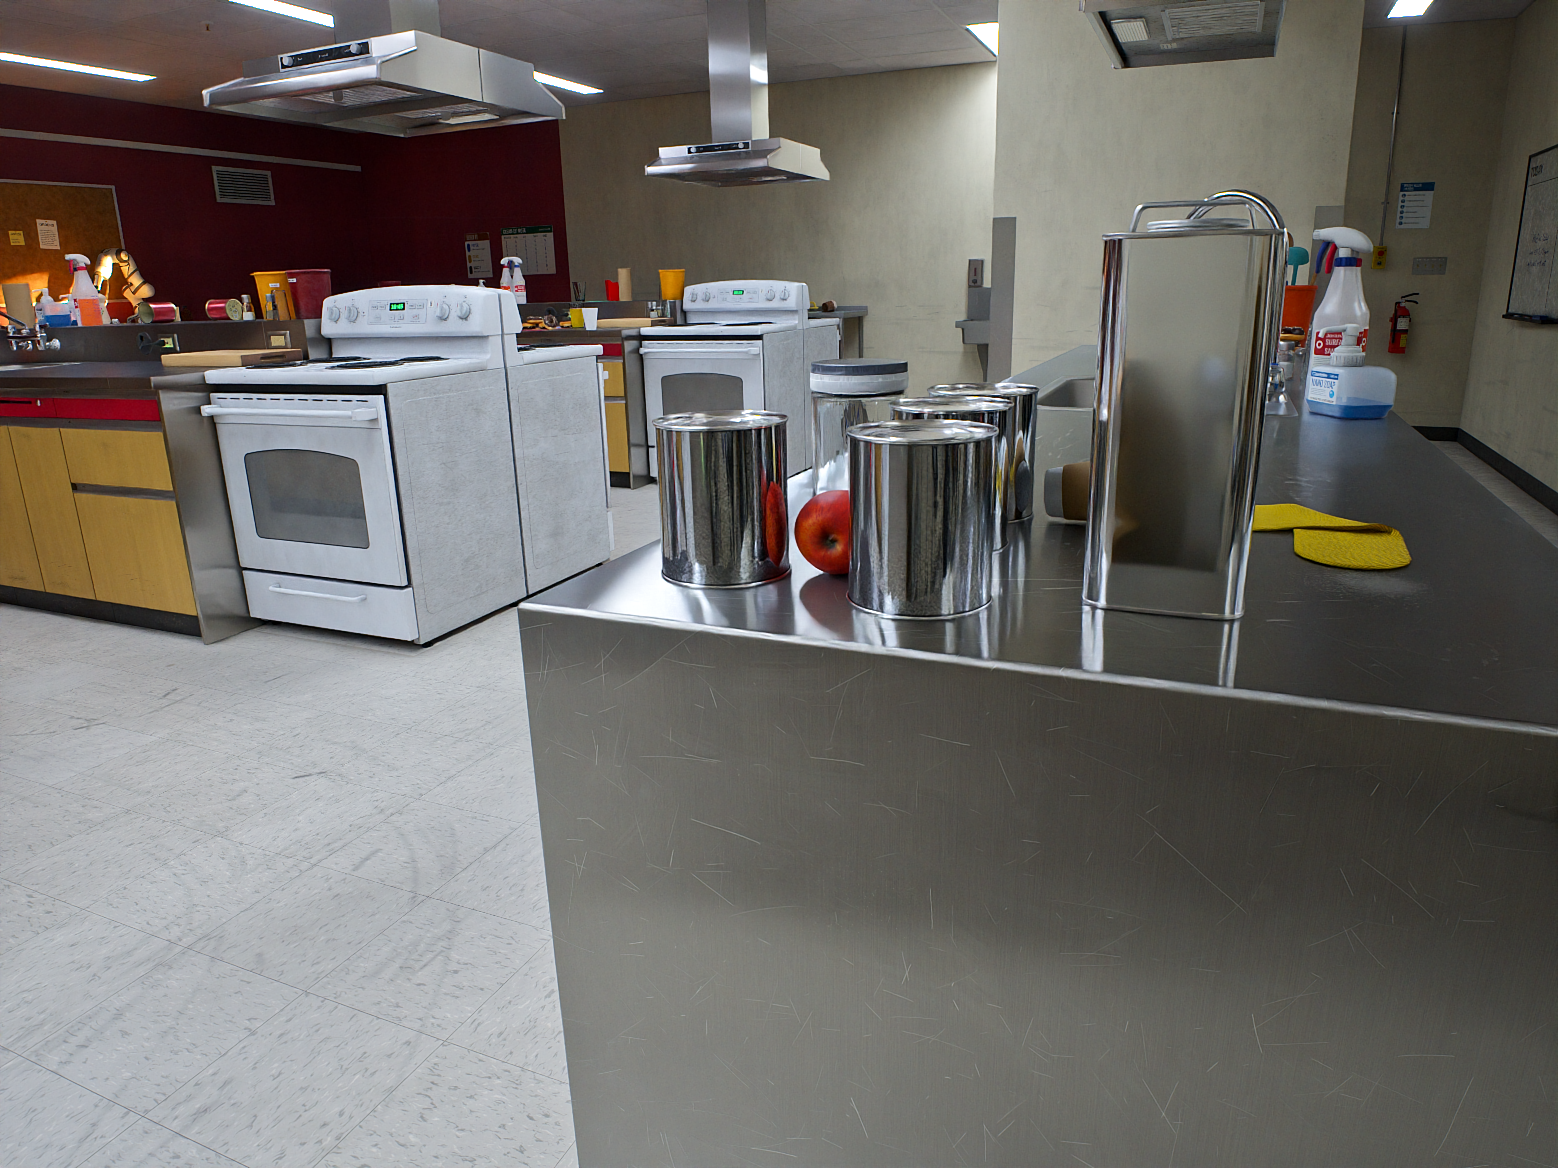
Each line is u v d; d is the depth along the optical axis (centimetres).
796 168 573.0
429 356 347.3
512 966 175.1
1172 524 64.5
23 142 715.4
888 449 63.9
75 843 216.8
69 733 273.4
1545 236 529.4
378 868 206.0
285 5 552.9
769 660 65.1
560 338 582.9
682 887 73.3
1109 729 57.3
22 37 582.2
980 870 63.1
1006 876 62.5
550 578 393.9
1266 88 355.4
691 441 71.5
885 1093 71.1
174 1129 140.2
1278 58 351.4
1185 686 55.1
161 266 824.9
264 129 900.7
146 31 587.1
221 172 865.2
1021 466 91.1
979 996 65.7
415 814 227.4
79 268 418.5
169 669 320.4
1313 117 352.1
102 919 189.5
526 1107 144.1
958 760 61.6
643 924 75.9
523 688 298.9
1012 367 418.4
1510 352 584.7
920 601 66.0
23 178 718.3
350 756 256.9
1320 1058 57.5
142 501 335.2
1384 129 665.2
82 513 350.6
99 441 336.0
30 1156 135.1
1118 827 58.7
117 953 179.3
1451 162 655.2
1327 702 52.4
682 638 67.3
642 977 77.4
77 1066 152.0
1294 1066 58.3
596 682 71.2
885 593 66.7
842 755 64.8
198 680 310.5
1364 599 68.5
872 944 68.0
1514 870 50.7
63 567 364.1
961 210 789.9
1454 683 54.0
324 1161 134.9
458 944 181.3
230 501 342.7
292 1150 136.7
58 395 338.5
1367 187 678.4
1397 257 682.6
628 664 69.7
